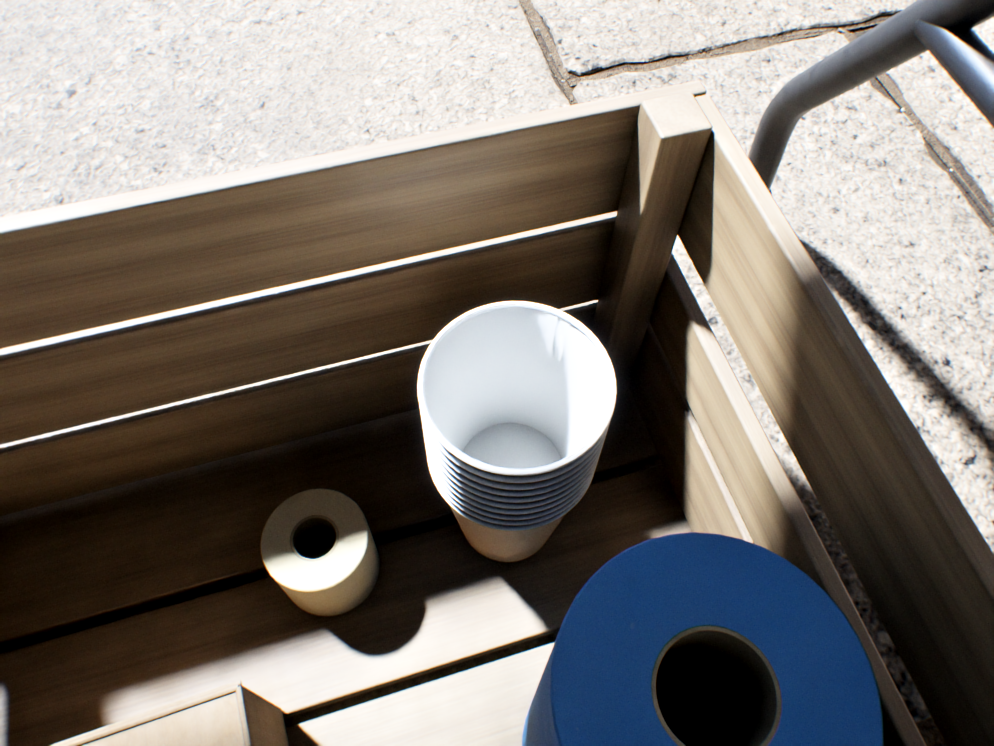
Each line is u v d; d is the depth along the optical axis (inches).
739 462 16.37
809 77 19.75
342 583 17.37
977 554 10.33
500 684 18.48
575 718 10.15
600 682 10.38
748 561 11.24
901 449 11.13
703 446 18.18
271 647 18.74
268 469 20.97
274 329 16.71
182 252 14.03
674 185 14.96
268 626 18.98
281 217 14.03
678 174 14.71
